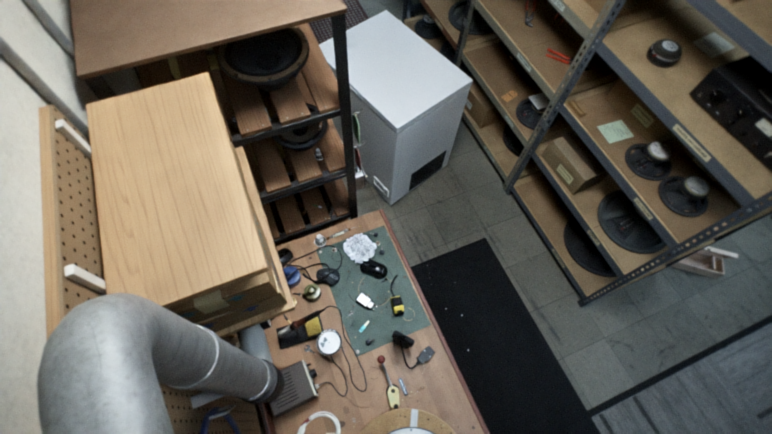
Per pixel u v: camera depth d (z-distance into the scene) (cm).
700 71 161.5
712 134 146.4
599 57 216.6
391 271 161.7
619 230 211.6
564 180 225.6
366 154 257.1
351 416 137.5
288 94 120.1
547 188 272.9
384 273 159.3
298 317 152.8
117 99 81.4
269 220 176.2
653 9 179.2
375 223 171.9
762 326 244.0
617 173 185.1
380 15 242.5
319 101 119.0
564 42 223.4
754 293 253.7
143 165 74.1
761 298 252.3
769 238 271.9
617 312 246.6
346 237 168.6
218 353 56.0
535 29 228.1
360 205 278.5
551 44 222.5
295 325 138.4
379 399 140.1
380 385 142.2
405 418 133.3
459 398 140.7
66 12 98.2
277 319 152.3
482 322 242.2
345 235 169.1
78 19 87.7
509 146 287.1
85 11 89.0
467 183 288.4
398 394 138.5
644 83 157.8
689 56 165.4
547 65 214.8
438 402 140.0
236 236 67.8
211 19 88.4
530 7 237.1
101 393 29.6
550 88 207.8
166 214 69.5
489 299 248.9
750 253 266.5
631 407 222.1
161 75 122.9
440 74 220.4
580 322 243.4
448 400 140.3
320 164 190.4
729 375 230.7
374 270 158.1
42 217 60.0
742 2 125.0
